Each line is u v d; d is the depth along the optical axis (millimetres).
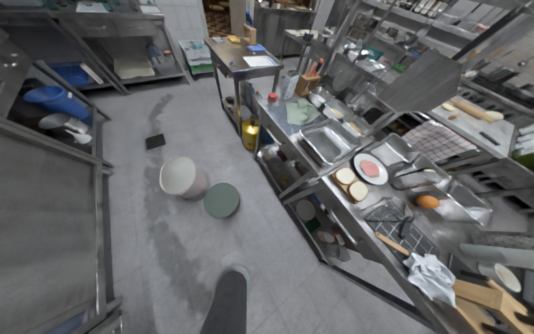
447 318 367
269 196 1363
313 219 1101
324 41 1543
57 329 574
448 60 410
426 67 452
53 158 839
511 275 420
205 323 512
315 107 825
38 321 513
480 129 960
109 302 784
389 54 2201
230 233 1139
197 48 1989
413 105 513
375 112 1731
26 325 485
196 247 1052
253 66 1028
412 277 405
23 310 494
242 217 1221
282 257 1097
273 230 1199
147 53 1993
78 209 844
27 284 529
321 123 681
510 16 302
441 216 542
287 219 1267
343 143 698
